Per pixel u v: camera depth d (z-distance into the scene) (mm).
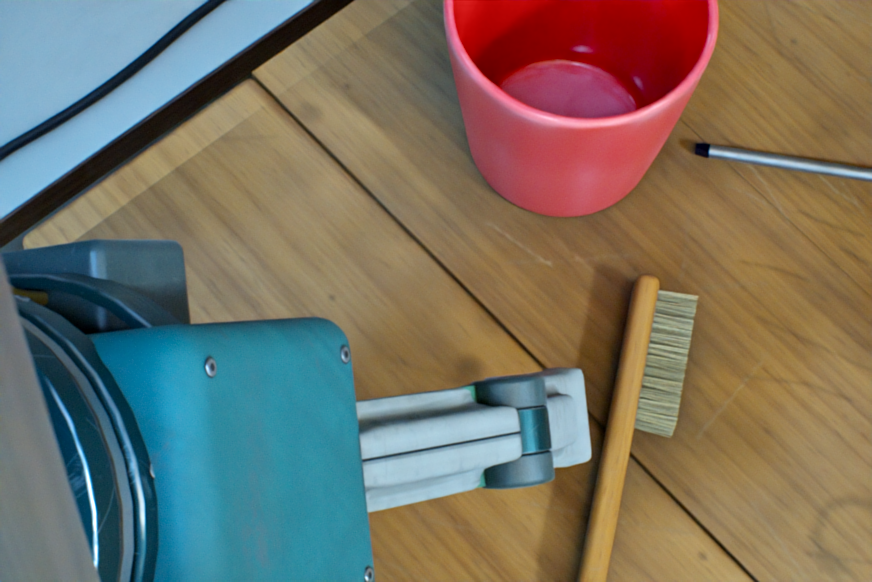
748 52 885
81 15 1075
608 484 766
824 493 788
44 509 158
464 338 814
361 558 439
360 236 834
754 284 831
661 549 775
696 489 787
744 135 865
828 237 843
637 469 790
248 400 403
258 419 406
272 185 844
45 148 1035
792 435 799
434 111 864
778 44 888
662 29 823
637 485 787
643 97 855
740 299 827
